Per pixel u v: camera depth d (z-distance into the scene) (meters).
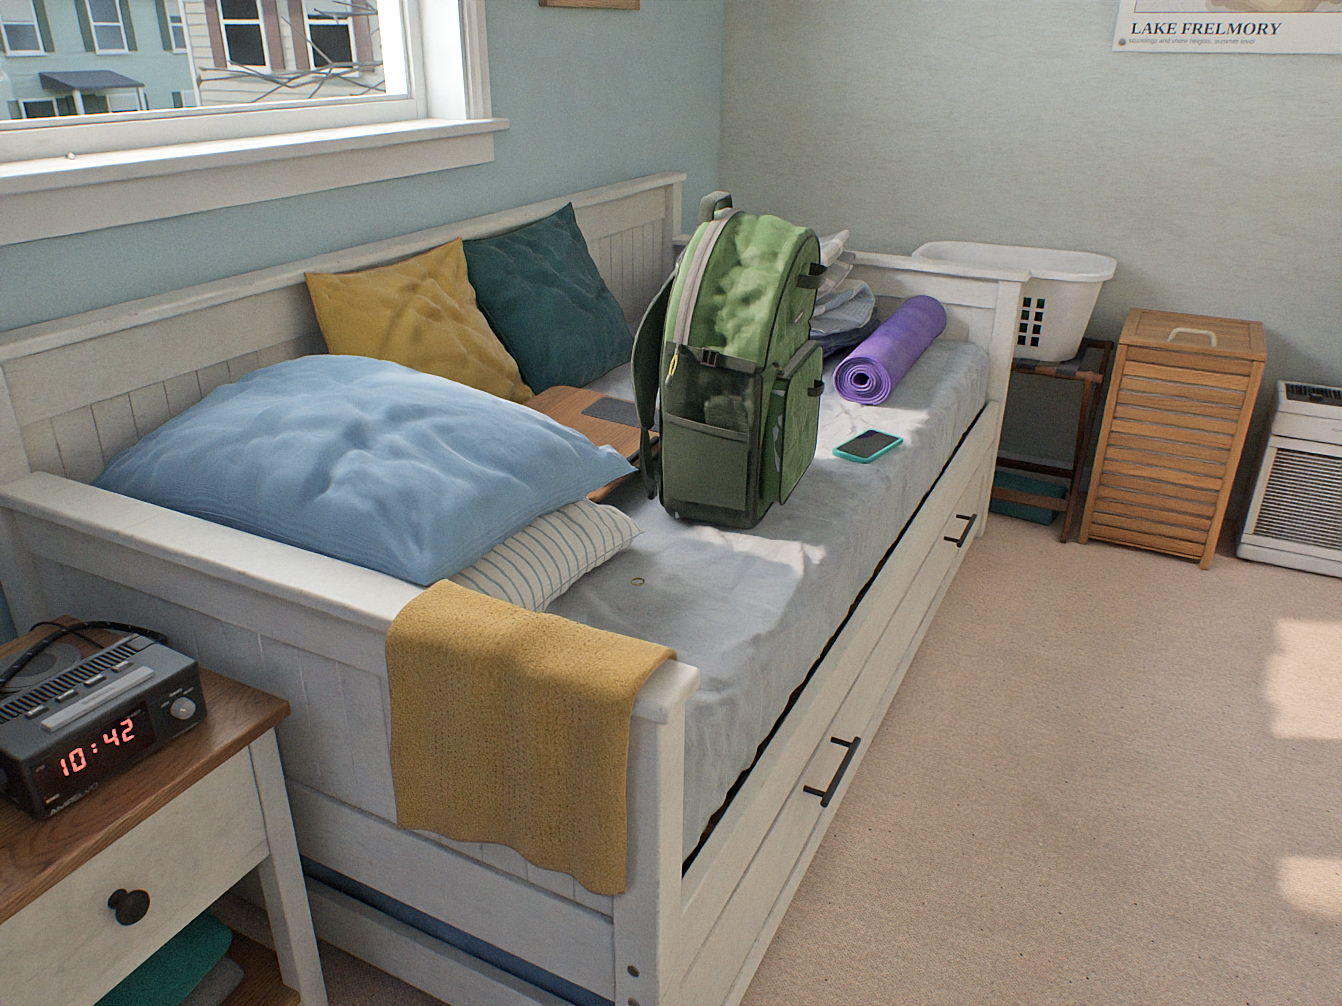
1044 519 2.859
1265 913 1.607
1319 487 2.552
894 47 2.869
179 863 1.047
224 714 1.100
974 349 2.503
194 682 1.058
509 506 1.210
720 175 3.255
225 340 1.603
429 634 0.975
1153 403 2.545
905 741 1.992
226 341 1.606
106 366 1.430
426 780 1.062
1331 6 2.370
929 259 2.625
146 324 1.473
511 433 1.290
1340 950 1.543
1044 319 2.625
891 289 2.665
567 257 2.209
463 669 0.959
